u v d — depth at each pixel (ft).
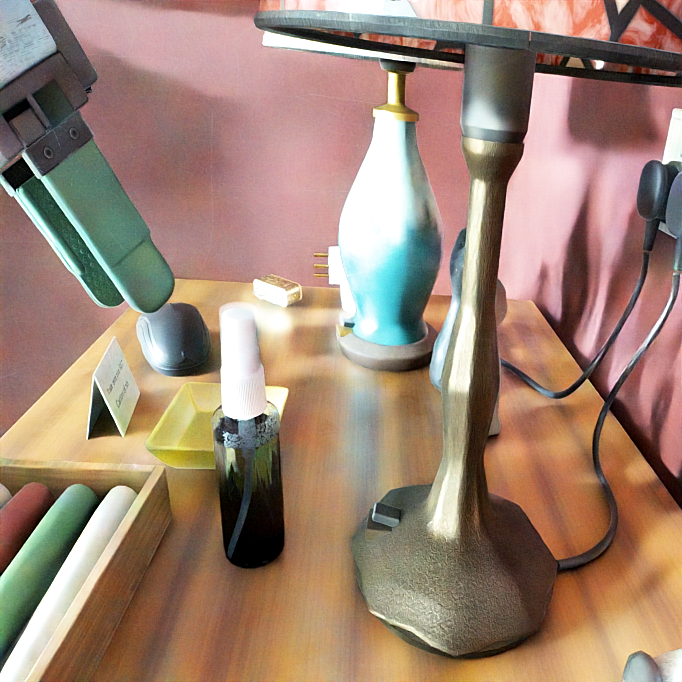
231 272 3.390
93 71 0.994
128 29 2.857
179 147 3.094
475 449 0.952
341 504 1.199
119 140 3.043
